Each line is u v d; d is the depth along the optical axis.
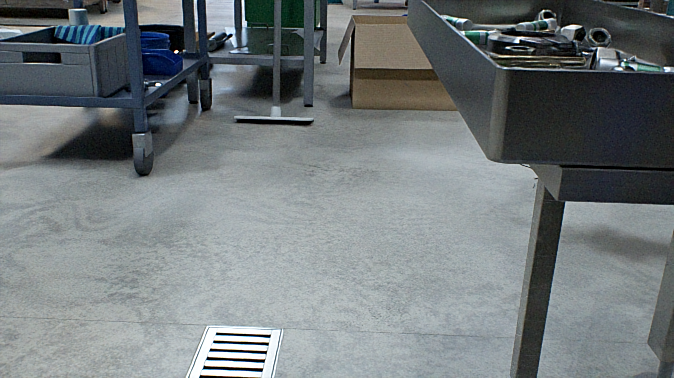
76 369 1.014
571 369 1.041
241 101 2.783
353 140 2.255
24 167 1.912
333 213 1.631
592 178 0.258
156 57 2.234
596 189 0.260
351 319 1.167
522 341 0.857
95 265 1.341
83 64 1.781
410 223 1.582
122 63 1.989
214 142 2.196
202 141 2.204
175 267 1.341
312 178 1.875
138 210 1.623
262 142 2.208
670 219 1.641
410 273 1.338
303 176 1.890
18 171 1.878
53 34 2.128
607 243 1.497
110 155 2.038
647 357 1.076
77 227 1.518
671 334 0.929
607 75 0.243
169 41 2.801
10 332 1.106
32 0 5.441
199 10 2.482
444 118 2.577
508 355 1.073
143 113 1.809
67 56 1.774
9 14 5.866
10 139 2.179
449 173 1.943
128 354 1.054
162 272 1.319
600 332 1.144
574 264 1.392
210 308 1.192
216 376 1.009
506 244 1.480
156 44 2.701
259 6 3.954
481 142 0.272
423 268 1.360
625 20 0.542
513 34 0.521
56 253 1.389
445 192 1.790
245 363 1.039
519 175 1.939
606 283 1.315
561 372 1.033
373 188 1.807
